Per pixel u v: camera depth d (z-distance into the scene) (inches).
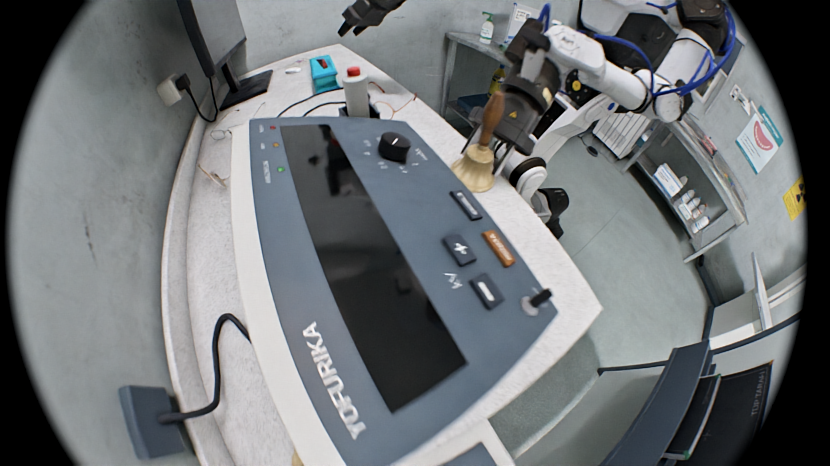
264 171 7.78
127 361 4.18
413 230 8.78
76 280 2.57
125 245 6.40
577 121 18.07
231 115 19.60
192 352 8.31
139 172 8.31
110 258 5.08
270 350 4.82
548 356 9.49
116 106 5.16
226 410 7.44
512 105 11.64
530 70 9.52
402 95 20.13
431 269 7.94
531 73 9.66
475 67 49.70
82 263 3.11
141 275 7.22
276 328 5.10
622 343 36.40
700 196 42.60
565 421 26.97
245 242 6.23
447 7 32.30
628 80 8.63
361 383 4.92
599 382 29.94
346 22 14.83
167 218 10.48
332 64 20.58
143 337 5.86
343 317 5.77
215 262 11.31
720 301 35.95
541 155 24.07
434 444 7.64
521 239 12.69
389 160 11.22
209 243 11.89
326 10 25.23
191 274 10.79
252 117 18.88
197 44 10.13
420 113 18.49
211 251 11.64
